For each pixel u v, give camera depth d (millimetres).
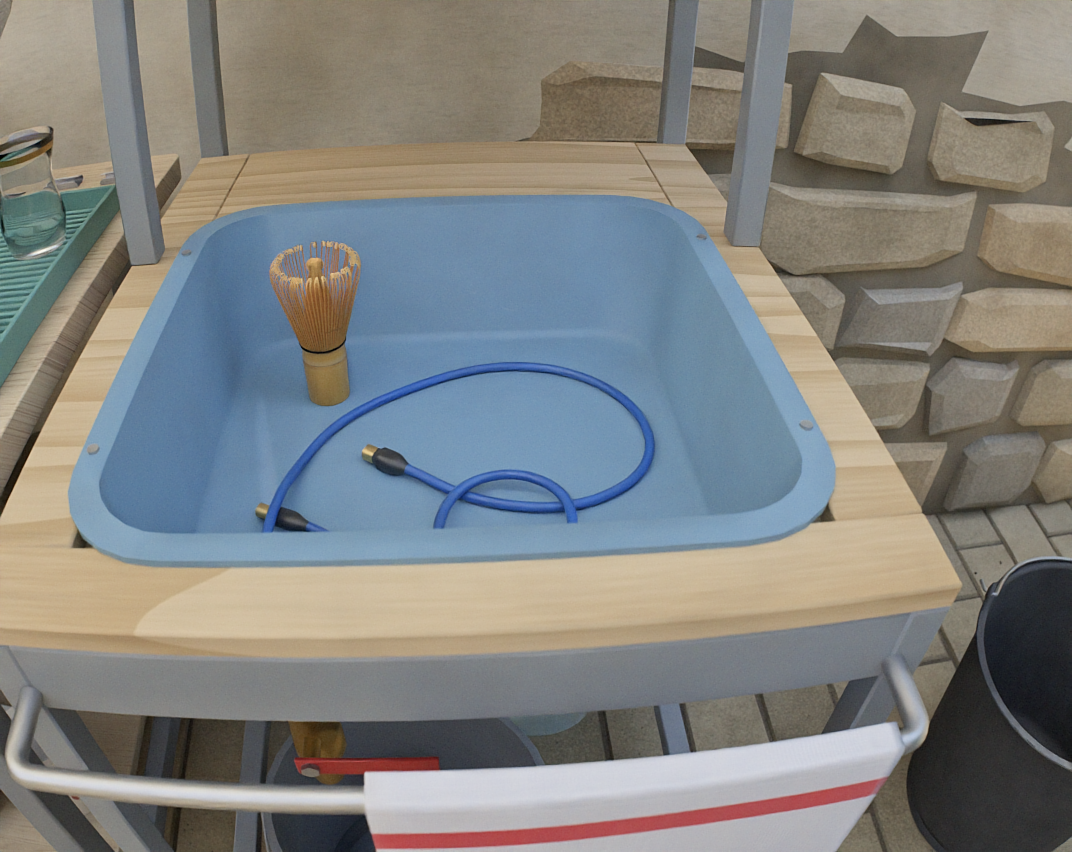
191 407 510
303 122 799
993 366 1094
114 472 389
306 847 713
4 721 432
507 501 516
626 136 847
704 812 327
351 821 809
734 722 982
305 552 343
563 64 799
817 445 408
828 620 340
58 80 728
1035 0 765
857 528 368
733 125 848
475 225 624
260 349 640
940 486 1240
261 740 784
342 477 537
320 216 607
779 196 908
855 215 924
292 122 798
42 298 488
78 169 709
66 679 324
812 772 319
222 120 705
